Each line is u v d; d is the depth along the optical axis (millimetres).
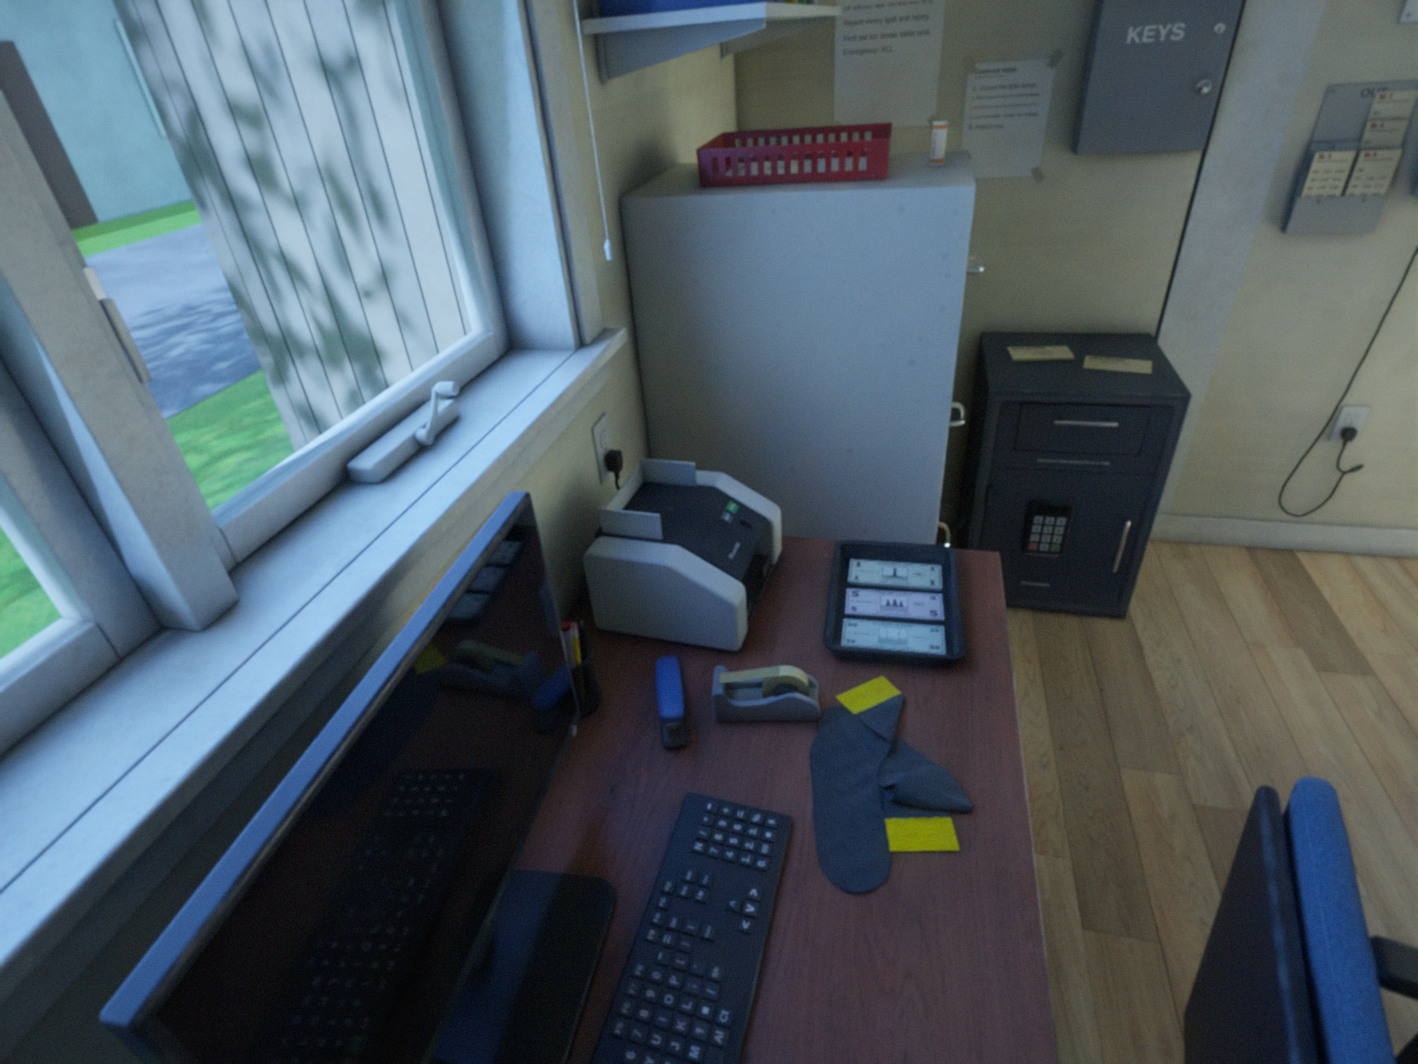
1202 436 2409
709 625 1187
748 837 917
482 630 702
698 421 1618
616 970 813
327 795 503
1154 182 2075
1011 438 2087
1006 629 1212
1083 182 2115
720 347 1515
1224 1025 701
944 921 831
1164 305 2253
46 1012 527
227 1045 430
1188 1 1790
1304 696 2006
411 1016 615
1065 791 1819
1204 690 2049
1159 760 1872
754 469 1649
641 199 1396
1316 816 644
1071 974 1476
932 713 1078
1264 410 2322
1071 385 2010
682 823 933
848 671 1160
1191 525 2564
